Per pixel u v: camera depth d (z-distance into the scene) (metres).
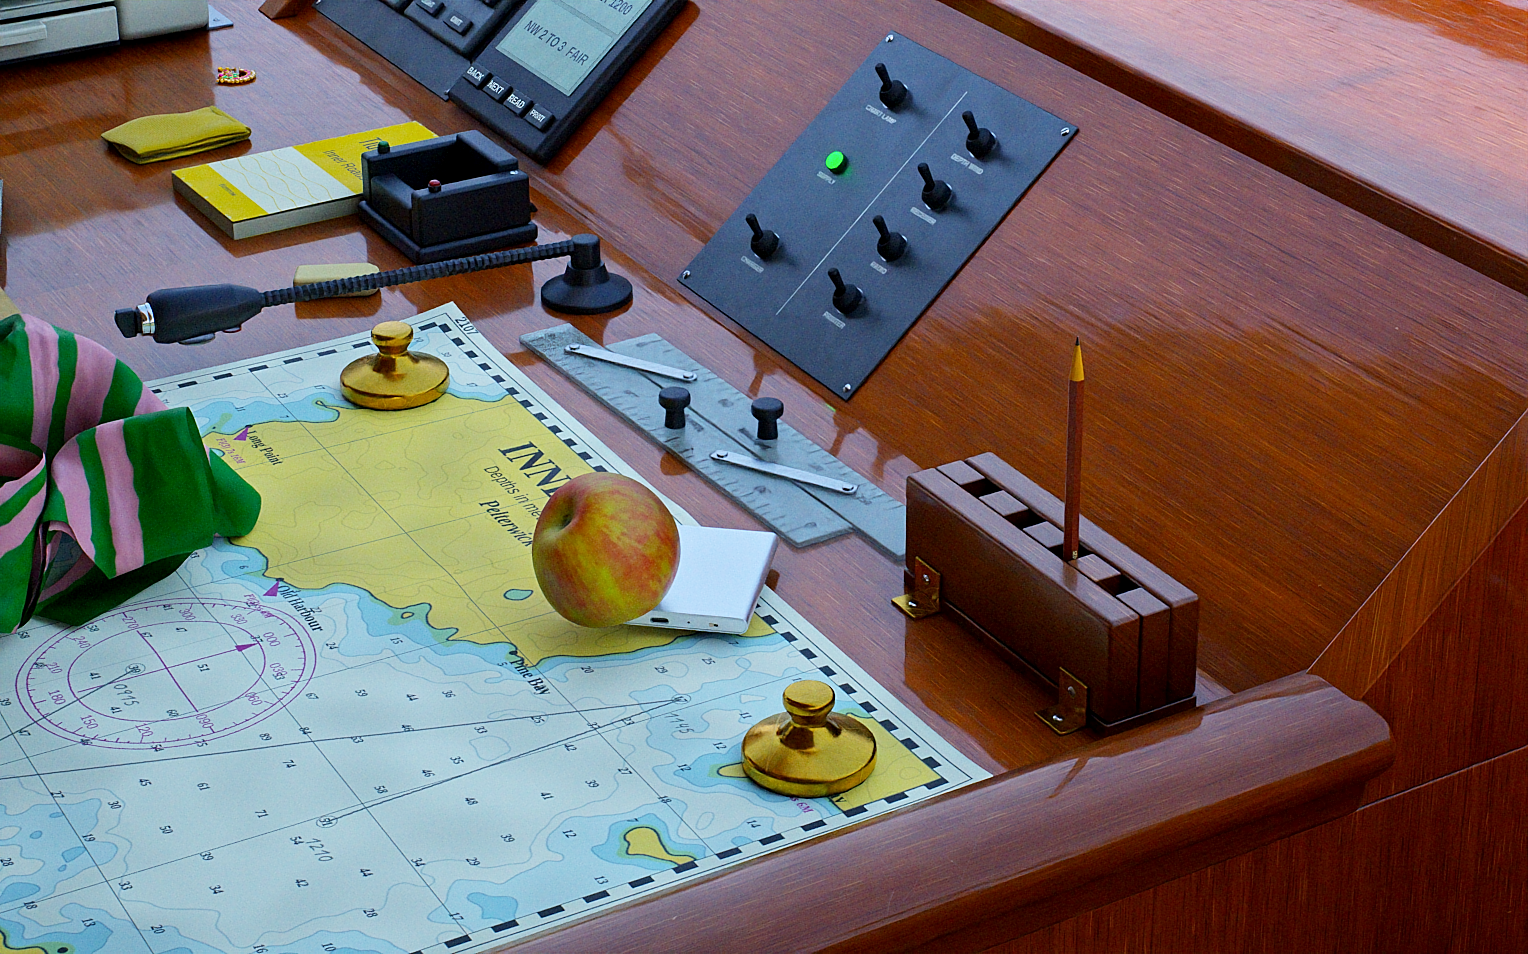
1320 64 1.765
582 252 1.875
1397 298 1.561
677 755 1.422
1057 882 1.314
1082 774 1.355
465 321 1.852
